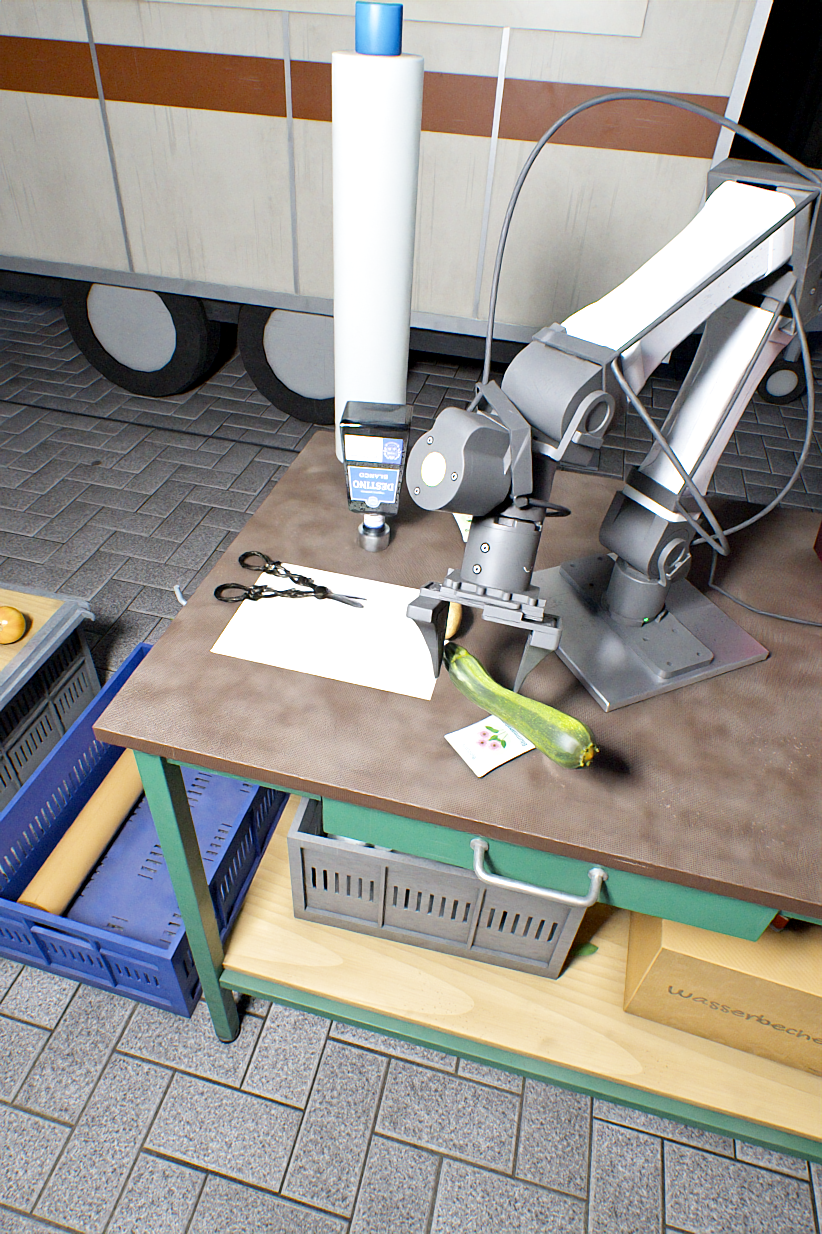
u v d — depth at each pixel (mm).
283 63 2125
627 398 554
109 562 2183
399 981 1067
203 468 2621
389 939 1110
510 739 697
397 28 722
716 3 1825
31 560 2175
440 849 714
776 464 2858
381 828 717
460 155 2163
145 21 2148
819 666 809
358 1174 1097
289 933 1112
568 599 855
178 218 2479
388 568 905
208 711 716
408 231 828
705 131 1983
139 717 706
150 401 3000
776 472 2809
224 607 834
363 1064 1207
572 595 862
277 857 1206
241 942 1098
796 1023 935
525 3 1905
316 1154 1112
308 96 2161
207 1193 1070
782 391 3243
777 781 686
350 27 2037
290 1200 1073
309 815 1061
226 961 1076
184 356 2842
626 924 1149
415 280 2415
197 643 788
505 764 685
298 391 2832
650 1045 1018
